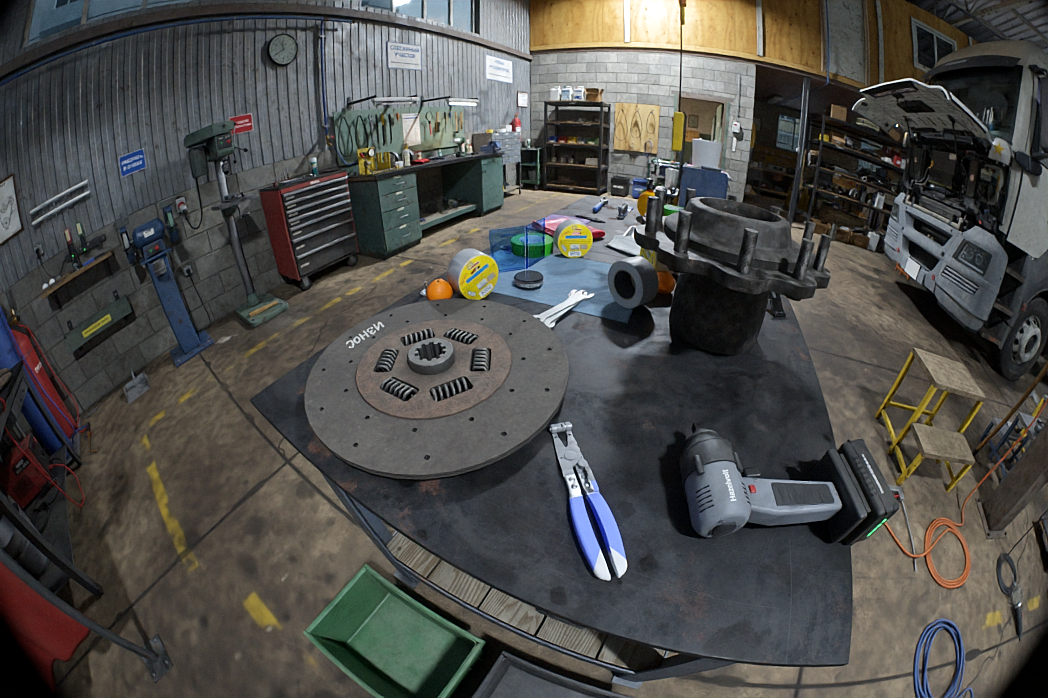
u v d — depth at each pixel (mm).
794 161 7779
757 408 457
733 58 4264
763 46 3865
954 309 1601
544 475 386
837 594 188
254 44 1815
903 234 2552
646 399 494
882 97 2002
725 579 248
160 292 1584
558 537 314
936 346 1811
